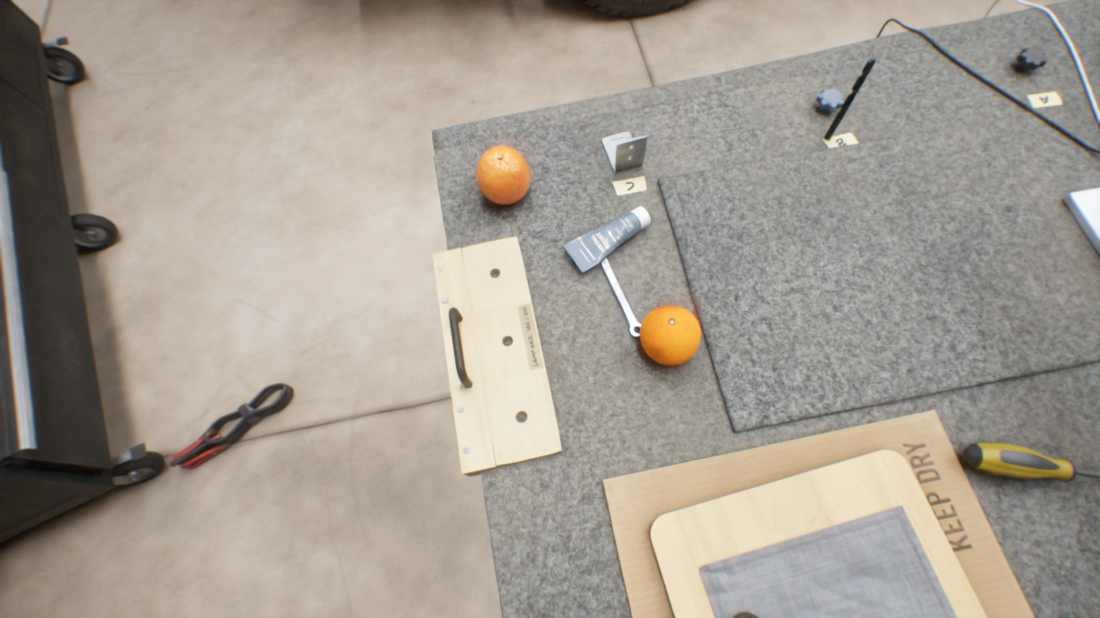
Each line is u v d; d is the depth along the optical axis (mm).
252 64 1979
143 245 1691
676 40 1929
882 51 806
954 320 633
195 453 1365
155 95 1941
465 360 637
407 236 1660
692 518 551
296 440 1428
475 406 615
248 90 1929
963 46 804
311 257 1646
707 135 761
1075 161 717
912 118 757
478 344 644
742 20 1953
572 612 538
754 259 676
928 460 575
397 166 1766
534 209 726
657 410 613
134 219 1731
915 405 602
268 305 1588
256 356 1527
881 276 659
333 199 1726
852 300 649
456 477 1372
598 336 651
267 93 1919
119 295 1625
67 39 1872
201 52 2016
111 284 1641
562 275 685
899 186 707
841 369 615
